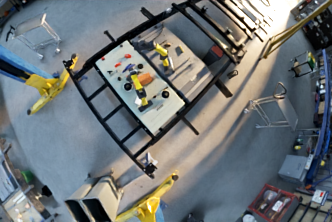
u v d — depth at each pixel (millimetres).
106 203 987
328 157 1355
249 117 2337
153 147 1959
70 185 1489
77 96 2020
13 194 735
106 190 1178
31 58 2053
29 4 2493
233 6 3408
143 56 1875
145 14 2191
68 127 1831
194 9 2298
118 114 2045
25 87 1851
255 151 2121
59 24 2403
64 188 1436
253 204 1631
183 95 1725
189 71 1815
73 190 1466
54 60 2137
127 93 1610
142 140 1972
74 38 2343
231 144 2121
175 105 1653
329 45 3354
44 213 840
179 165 1911
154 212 1296
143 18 2702
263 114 2313
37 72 1437
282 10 4433
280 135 2306
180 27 2754
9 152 1315
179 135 2073
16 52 2012
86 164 1691
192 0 2240
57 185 1421
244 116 2329
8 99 1666
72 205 879
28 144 1531
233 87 2488
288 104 1545
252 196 1769
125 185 1682
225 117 2271
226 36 2155
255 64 2789
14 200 676
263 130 2289
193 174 1880
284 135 2320
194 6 2259
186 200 1699
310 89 3063
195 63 1870
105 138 1892
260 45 3054
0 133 1366
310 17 1399
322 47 3642
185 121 1700
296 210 1149
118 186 1657
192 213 1605
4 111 1557
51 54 2163
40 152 1555
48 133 1713
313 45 4160
